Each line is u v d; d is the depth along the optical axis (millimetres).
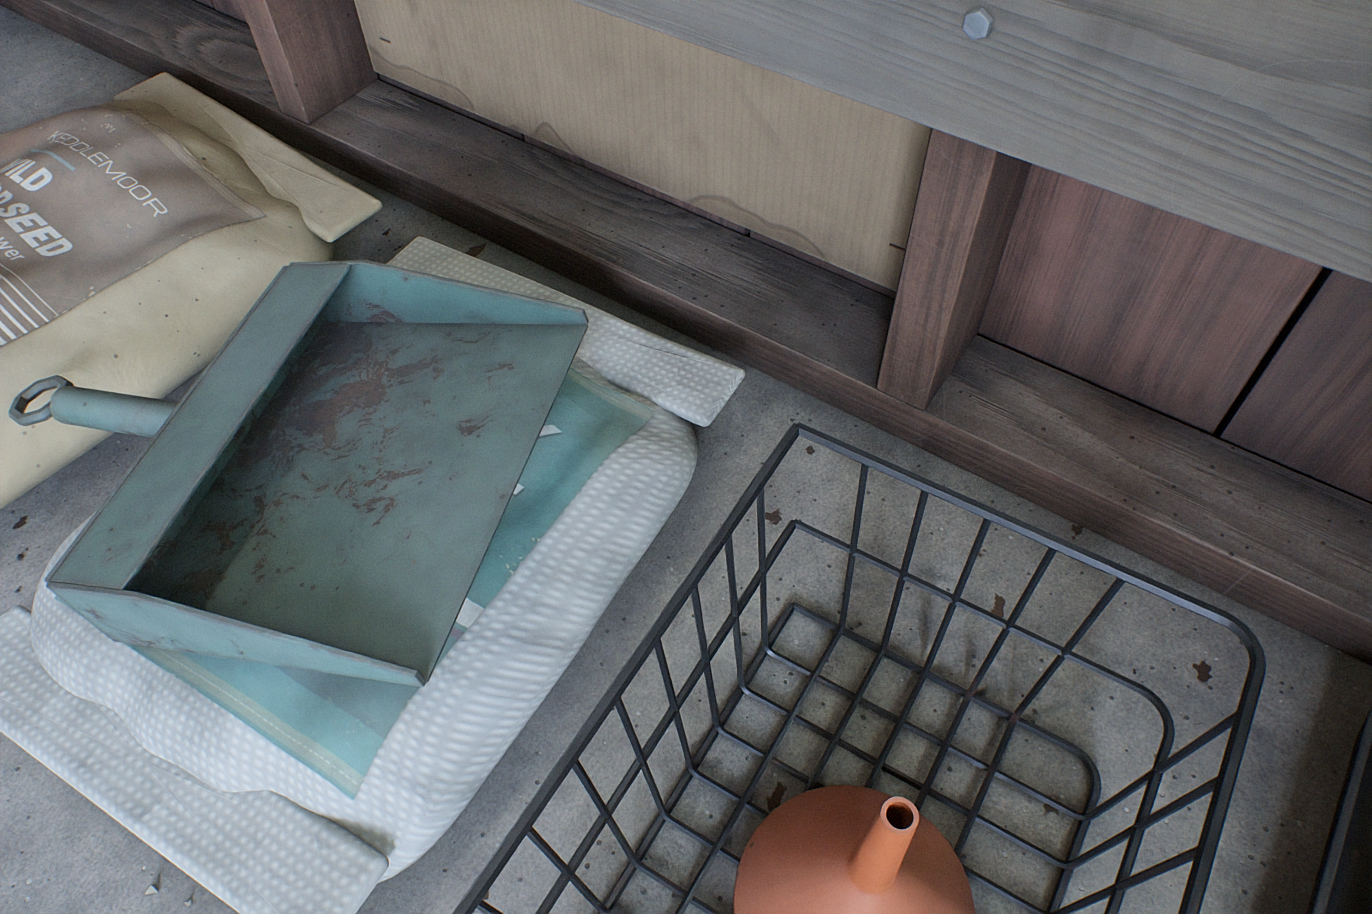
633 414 654
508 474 546
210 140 817
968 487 683
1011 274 668
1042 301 669
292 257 750
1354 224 411
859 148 660
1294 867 528
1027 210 628
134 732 533
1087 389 684
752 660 609
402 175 857
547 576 571
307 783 507
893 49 480
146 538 502
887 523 667
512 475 545
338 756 504
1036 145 471
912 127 625
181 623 486
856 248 722
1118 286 626
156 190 742
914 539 531
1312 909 494
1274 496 627
